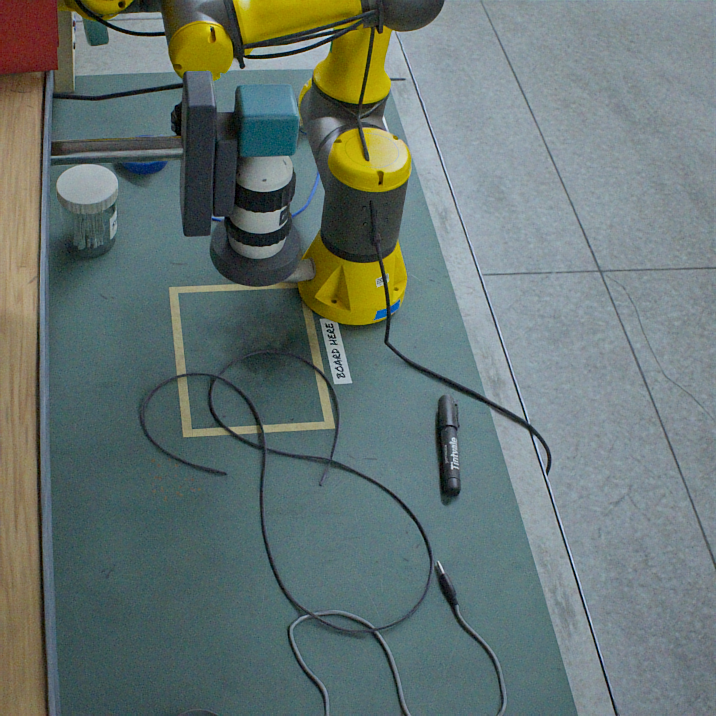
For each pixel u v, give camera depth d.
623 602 2.306
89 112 1.674
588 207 3.077
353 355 1.425
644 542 2.406
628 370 2.715
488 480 1.325
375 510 1.284
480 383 1.417
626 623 2.275
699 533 2.434
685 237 3.046
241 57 1.190
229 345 1.414
